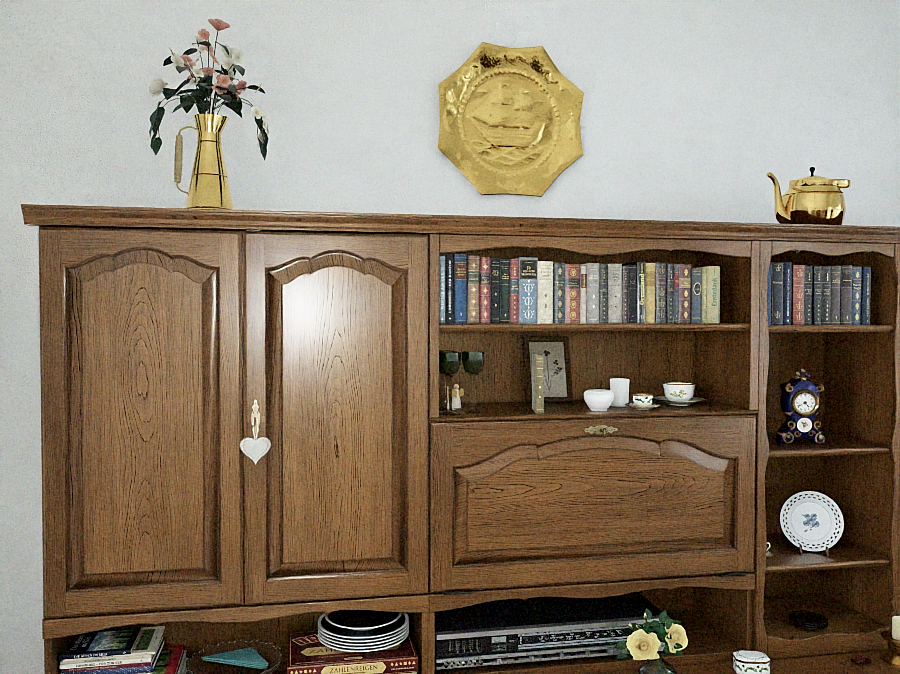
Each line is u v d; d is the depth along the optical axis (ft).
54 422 7.253
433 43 9.141
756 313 8.563
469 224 7.884
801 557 9.061
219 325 7.508
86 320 7.287
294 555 7.697
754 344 8.568
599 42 9.518
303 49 8.867
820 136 10.104
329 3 8.908
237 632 8.854
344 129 8.975
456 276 8.088
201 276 7.487
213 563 7.578
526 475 8.118
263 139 7.851
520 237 8.049
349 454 7.772
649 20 9.630
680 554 8.462
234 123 8.747
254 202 8.809
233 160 8.755
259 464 7.608
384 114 9.055
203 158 7.776
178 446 7.467
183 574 7.524
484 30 9.249
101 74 8.477
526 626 8.295
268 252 7.575
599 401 8.419
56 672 7.508
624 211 9.632
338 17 8.931
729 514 8.585
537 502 8.148
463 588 8.020
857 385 9.578
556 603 8.973
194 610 7.546
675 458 8.425
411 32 9.090
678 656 8.566
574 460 8.212
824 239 8.666
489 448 8.034
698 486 8.483
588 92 9.507
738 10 9.847
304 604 7.736
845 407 9.790
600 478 8.271
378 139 9.050
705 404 9.131
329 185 8.959
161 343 7.415
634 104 9.621
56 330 7.237
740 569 8.597
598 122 9.541
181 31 8.619
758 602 8.655
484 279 8.127
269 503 7.667
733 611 8.976
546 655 8.294
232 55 7.667
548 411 8.445
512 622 8.412
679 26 9.705
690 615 9.735
